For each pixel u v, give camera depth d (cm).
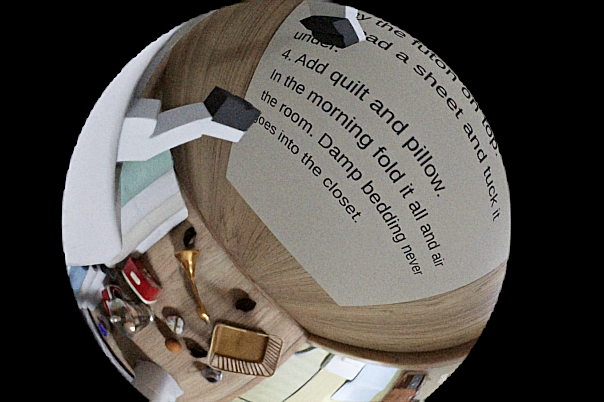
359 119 5.5
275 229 16.4
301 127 7.9
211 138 15.3
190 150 22.3
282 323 39.1
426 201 5.2
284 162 10.4
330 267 13.7
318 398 74.3
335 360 98.1
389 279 9.4
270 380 77.8
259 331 35.7
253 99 8.4
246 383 25.2
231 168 15.6
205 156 19.0
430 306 7.0
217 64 7.3
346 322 18.7
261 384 72.9
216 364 25.7
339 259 12.2
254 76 6.9
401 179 5.8
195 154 21.4
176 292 30.9
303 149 8.8
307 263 16.0
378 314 12.6
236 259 40.1
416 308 8.4
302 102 6.8
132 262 21.5
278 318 39.4
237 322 34.7
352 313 16.0
